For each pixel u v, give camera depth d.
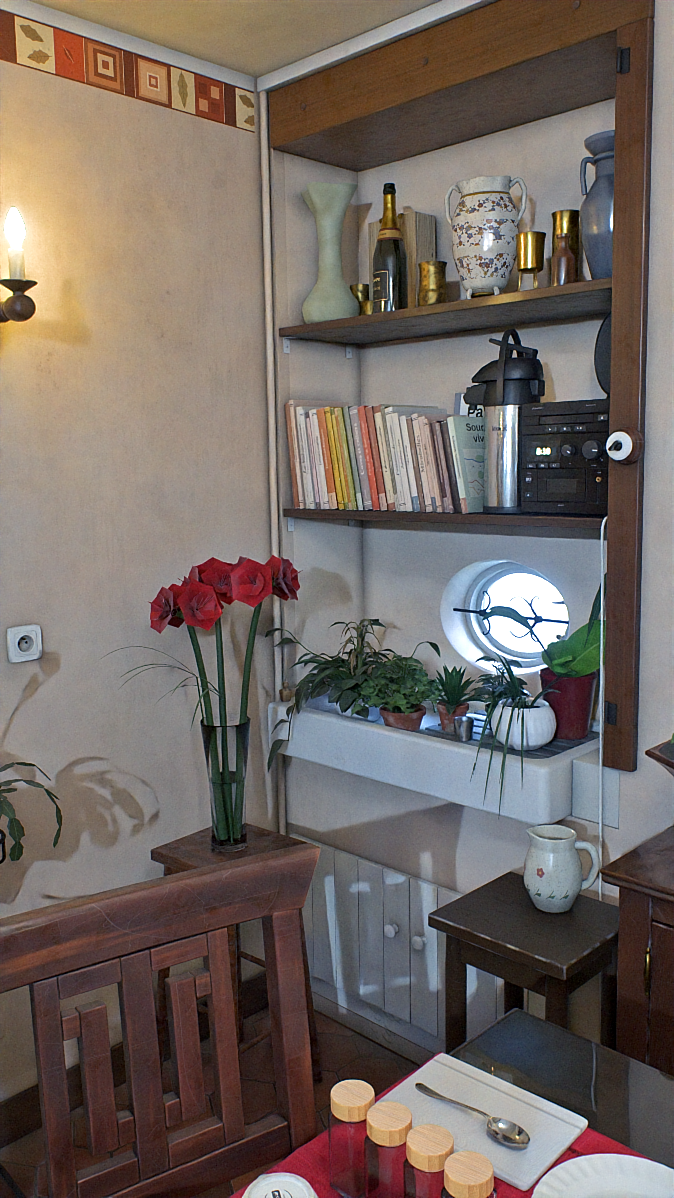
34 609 2.243
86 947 1.109
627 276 1.924
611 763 2.064
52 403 2.234
